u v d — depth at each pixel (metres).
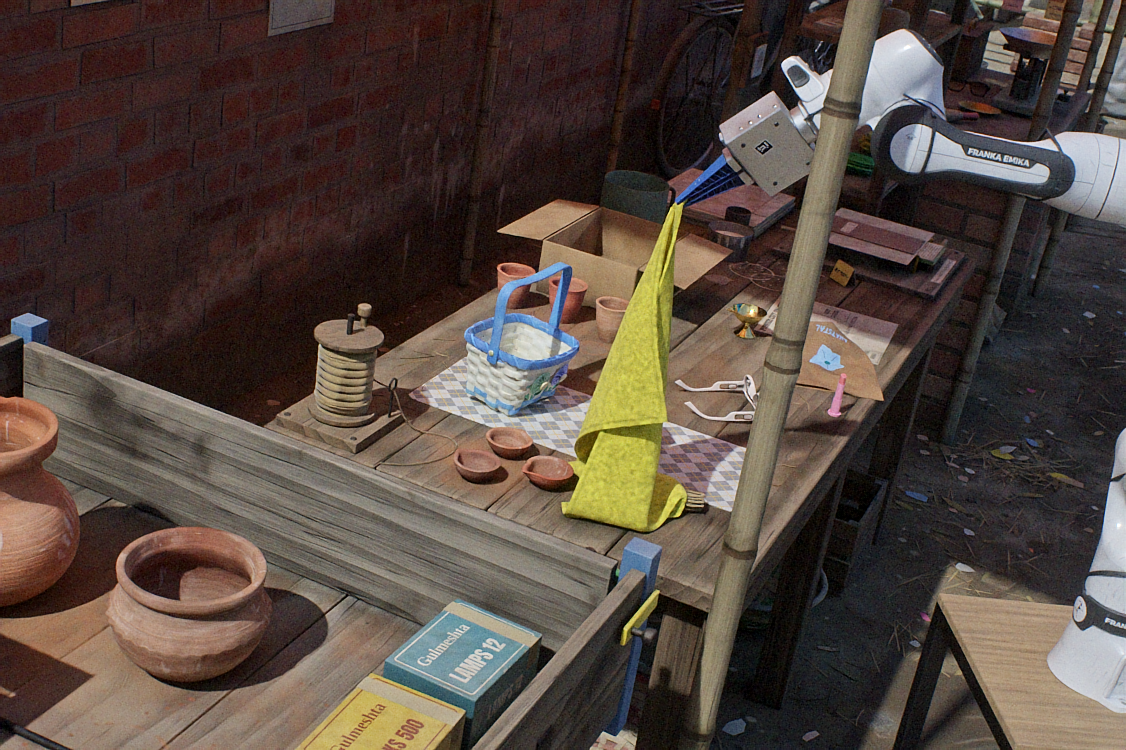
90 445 2.163
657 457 2.257
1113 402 5.149
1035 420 4.908
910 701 2.509
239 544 1.877
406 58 4.487
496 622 1.894
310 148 4.157
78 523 1.932
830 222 1.829
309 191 4.221
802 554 3.114
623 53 5.992
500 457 2.433
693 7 6.714
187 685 1.826
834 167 1.793
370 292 4.726
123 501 2.171
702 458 2.534
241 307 4.077
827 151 1.787
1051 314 5.873
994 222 4.433
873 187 3.854
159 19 3.405
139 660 1.775
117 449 2.142
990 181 1.949
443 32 4.649
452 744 1.713
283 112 3.981
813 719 3.251
